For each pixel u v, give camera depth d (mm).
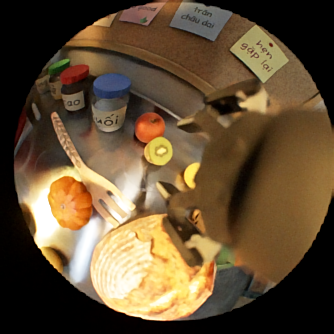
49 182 111
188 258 53
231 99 71
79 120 180
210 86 157
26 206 57
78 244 101
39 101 115
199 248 59
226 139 52
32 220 57
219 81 147
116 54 142
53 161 127
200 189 59
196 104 213
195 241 62
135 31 91
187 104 220
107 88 122
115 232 115
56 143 139
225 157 59
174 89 198
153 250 94
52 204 74
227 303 575
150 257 84
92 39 88
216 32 74
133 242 98
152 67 166
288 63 55
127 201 168
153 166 226
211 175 66
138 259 81
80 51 115
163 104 237
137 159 216
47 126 130
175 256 94
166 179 228
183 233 75
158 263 81
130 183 192
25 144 83
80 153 163
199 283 72
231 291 744
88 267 88
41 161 109
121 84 136
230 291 742
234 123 59
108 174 179
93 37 84
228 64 116
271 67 81
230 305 541
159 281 65
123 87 135
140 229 119
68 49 91
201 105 211
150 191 204
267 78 99
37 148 107
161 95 218
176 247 68
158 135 211
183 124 120
